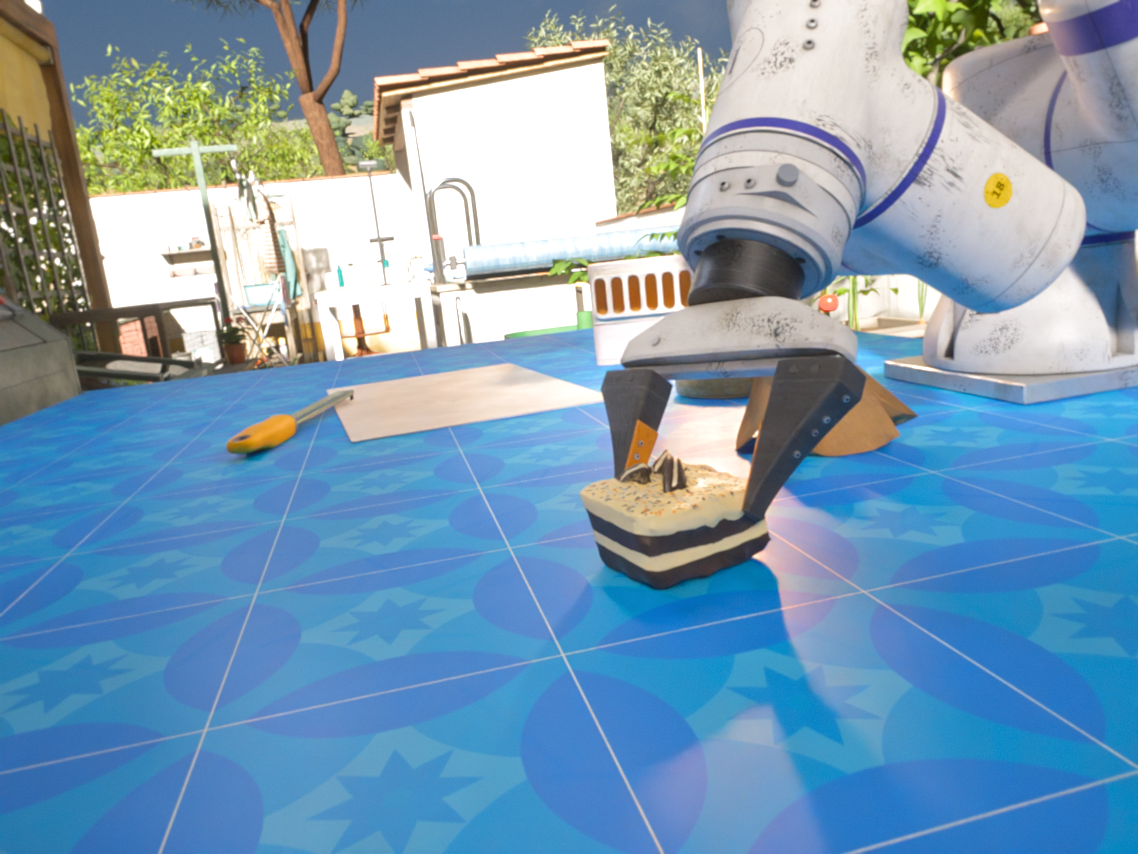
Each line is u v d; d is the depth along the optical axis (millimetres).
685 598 384
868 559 406
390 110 7297
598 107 7337
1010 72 693
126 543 566
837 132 444
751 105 454
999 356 729
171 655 381
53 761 302
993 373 736
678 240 480
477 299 5018
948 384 777
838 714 280
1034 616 332
